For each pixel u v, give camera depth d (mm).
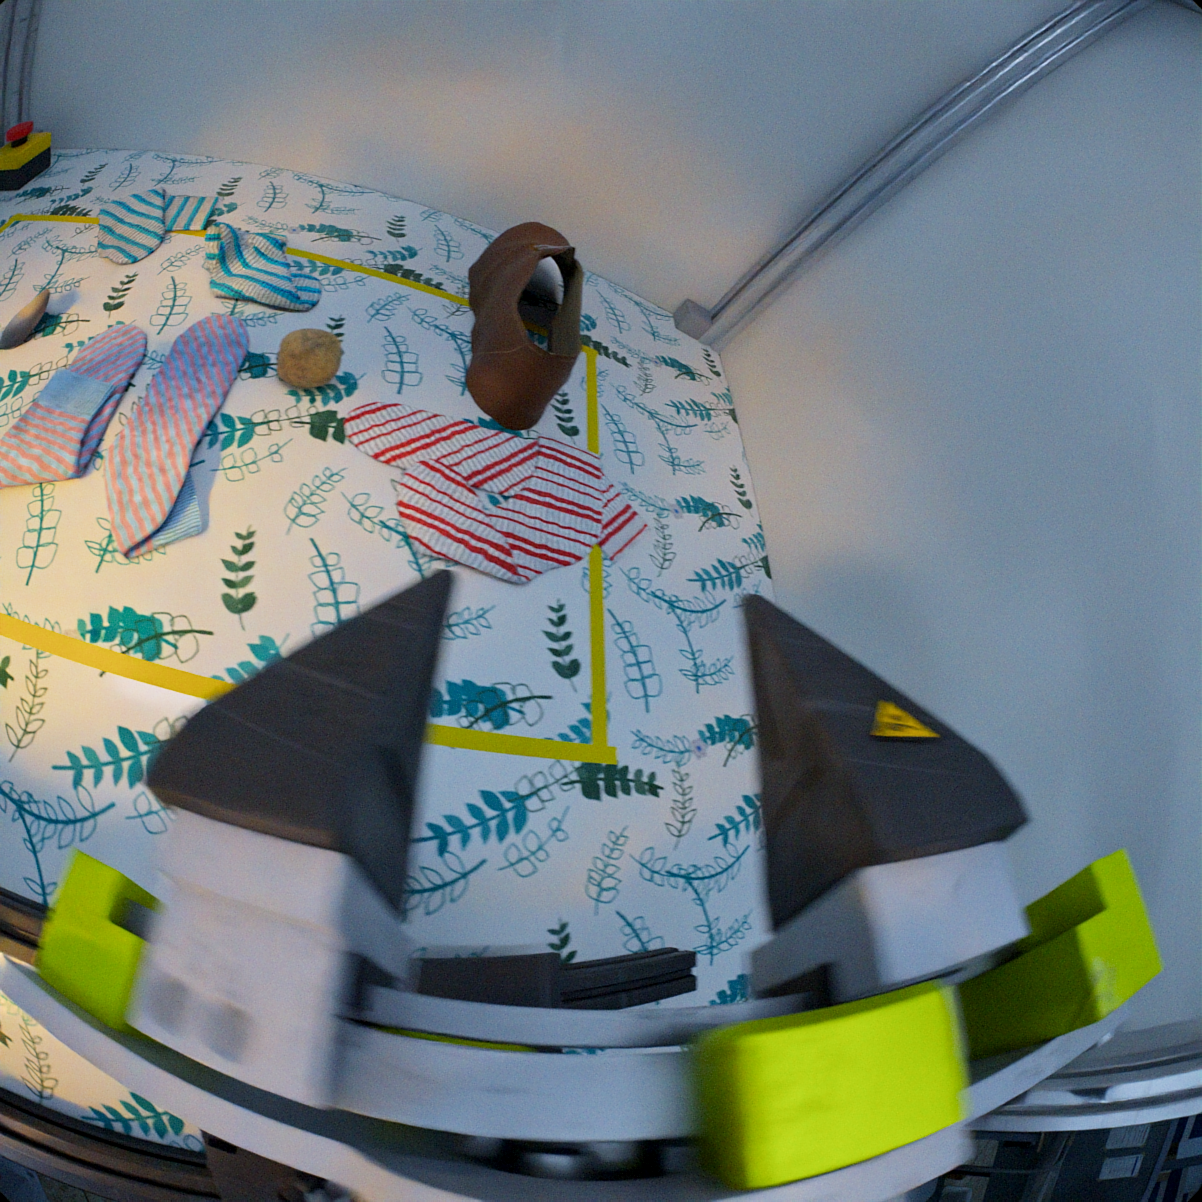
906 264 419
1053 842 233
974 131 314
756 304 614
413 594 86
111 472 221
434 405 393
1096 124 175
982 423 344
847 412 481
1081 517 262
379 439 349
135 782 191
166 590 237
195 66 227
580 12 286
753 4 262
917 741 61
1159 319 186
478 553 345
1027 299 298
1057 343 276
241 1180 88
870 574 431
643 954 297
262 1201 88
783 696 76
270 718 53
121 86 193
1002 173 296
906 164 392
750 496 578
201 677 234
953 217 360
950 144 343
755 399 612
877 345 452
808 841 61
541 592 380
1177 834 152
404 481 348
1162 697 189
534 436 436
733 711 436
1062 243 255
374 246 428
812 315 541
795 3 250
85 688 189
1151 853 165
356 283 398
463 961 220
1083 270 242
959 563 354
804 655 80
